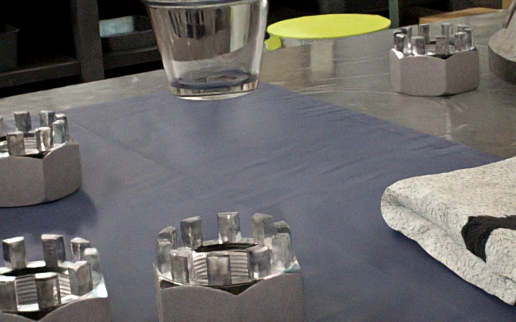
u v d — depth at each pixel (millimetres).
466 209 487
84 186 626
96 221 574
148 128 723
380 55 870
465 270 478
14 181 598
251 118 729
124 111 765
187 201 593
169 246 438
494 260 455
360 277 489
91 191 618
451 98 745
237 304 423
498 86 765
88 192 616
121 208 590
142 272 510
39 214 589
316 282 487
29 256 536
